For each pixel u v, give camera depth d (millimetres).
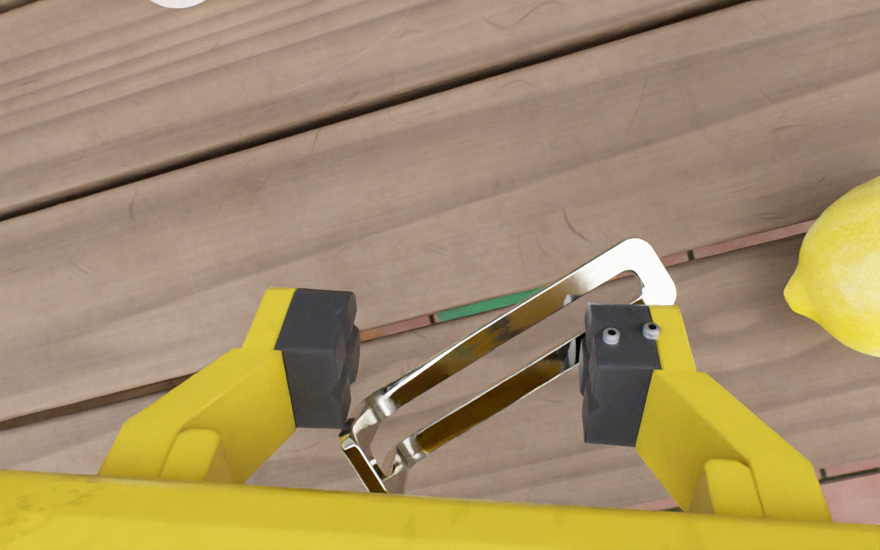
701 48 286
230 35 317
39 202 336
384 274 305
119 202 324
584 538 79
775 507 90
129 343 322
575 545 78
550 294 136
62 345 327
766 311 281
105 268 325
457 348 137
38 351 329
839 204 245
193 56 319
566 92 294
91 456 324
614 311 121
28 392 330
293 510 82
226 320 315
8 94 333
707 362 284
